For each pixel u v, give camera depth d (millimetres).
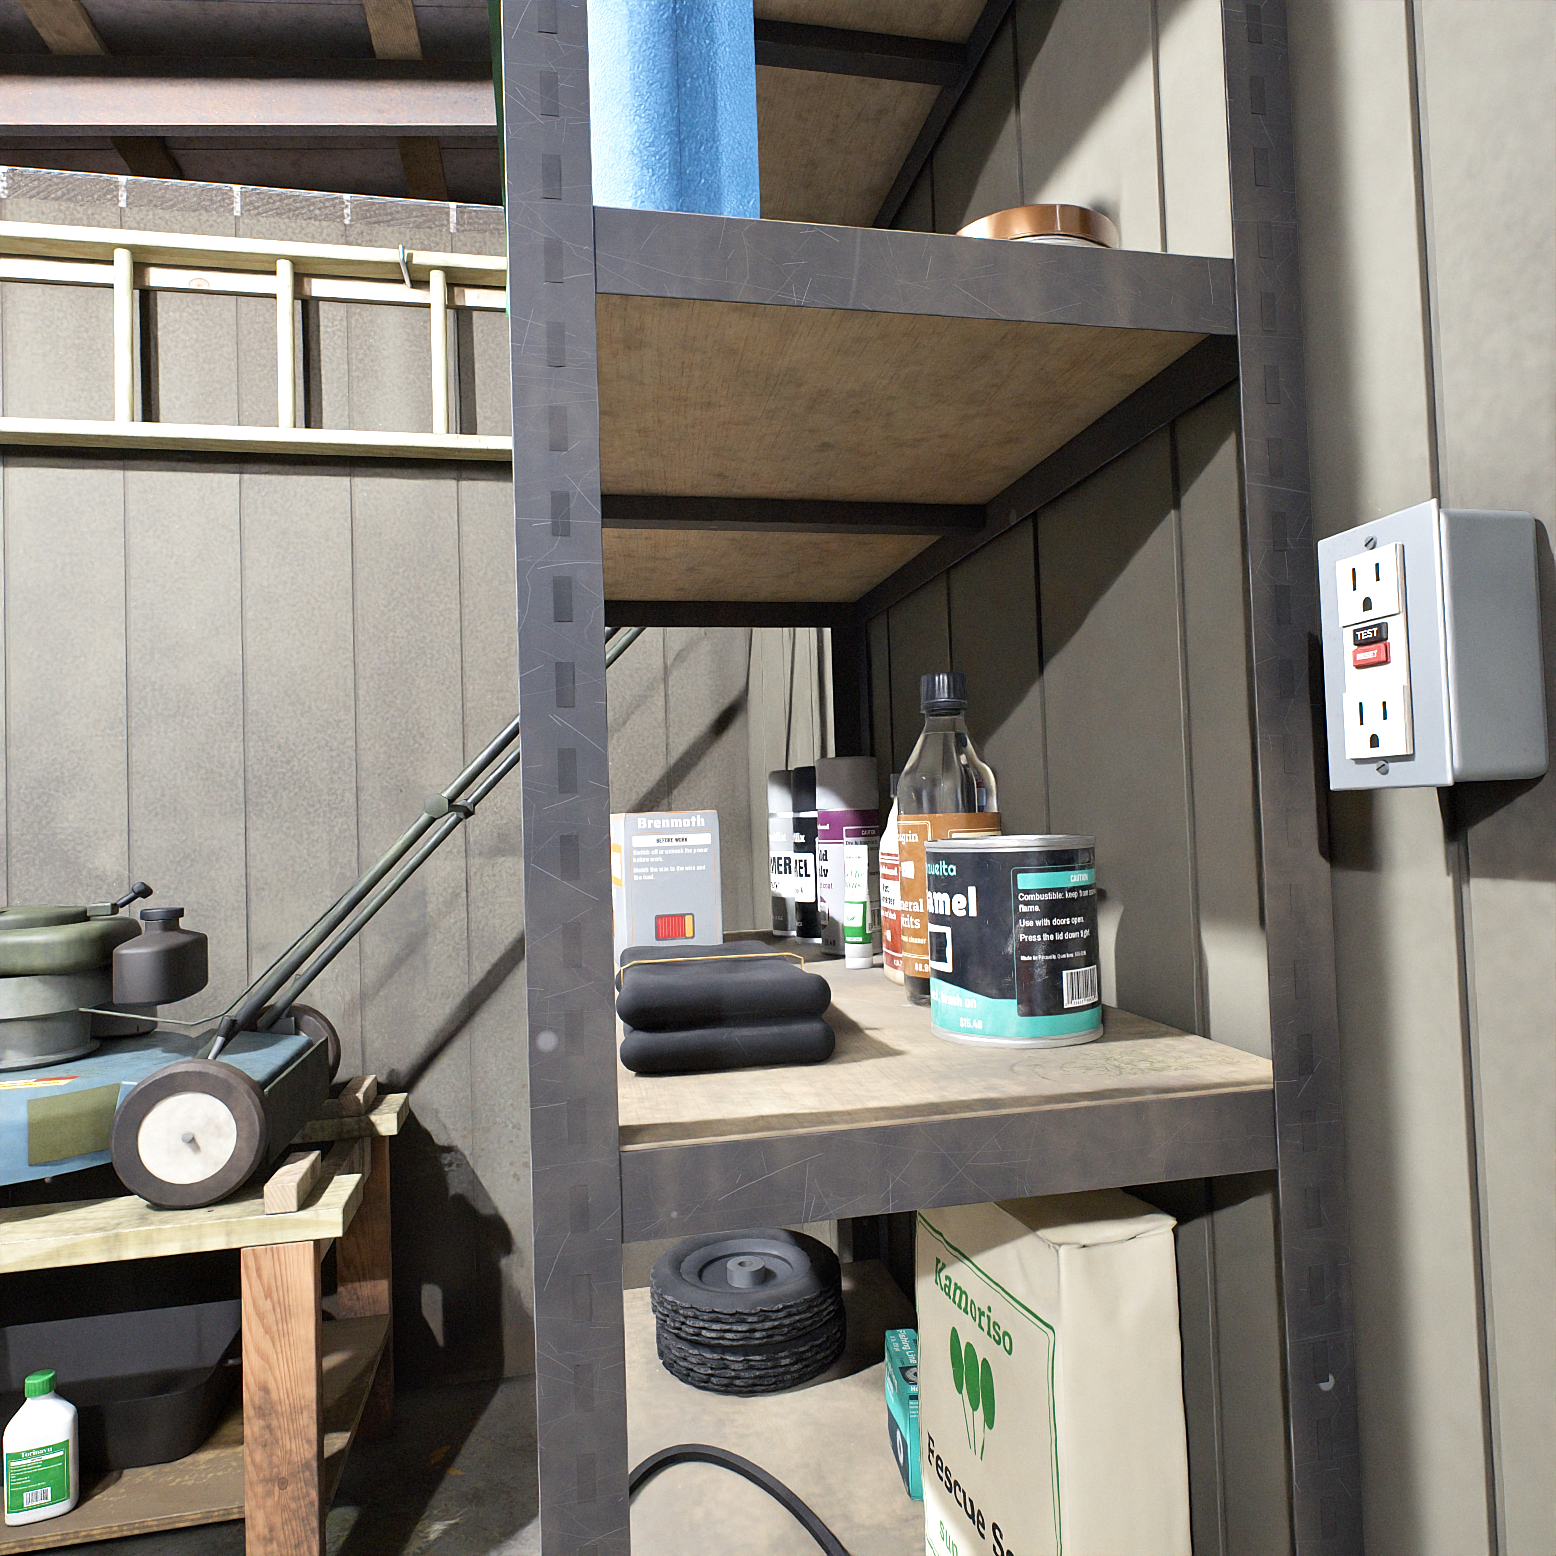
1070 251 528
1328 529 542
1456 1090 473
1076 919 641
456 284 2142
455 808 1687
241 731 2045
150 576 2023
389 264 2052
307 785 2065
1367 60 508
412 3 2090
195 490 2046
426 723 2115
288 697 2065
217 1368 1548
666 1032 598
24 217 2004
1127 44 717
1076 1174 509
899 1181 492
